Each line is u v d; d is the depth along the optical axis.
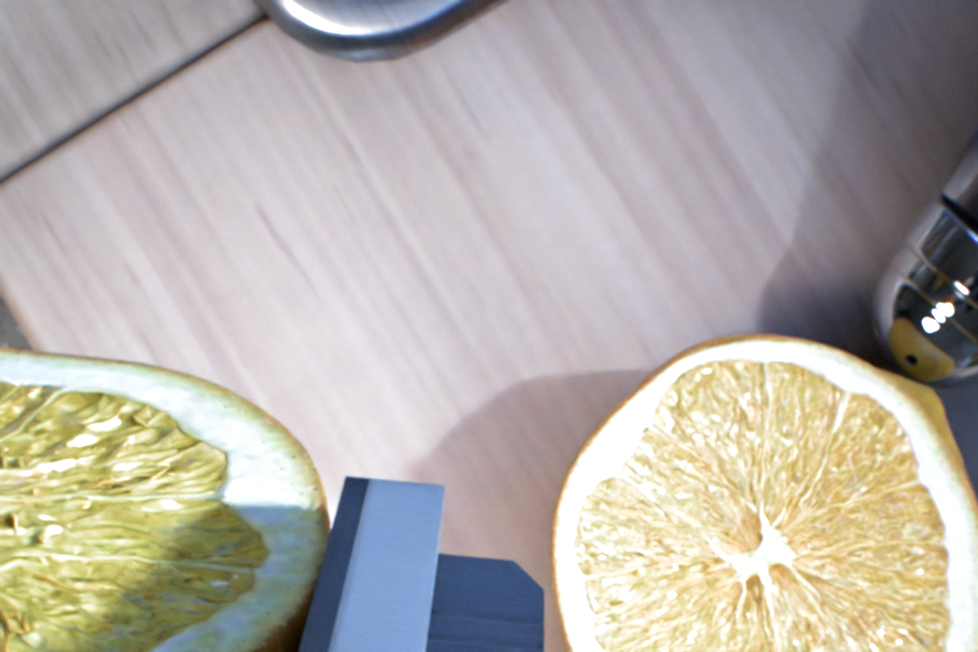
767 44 0.379
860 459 0.357
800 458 0.357
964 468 0.361
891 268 0.366
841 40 0.378
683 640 0.361
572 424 0.389
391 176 0.386
